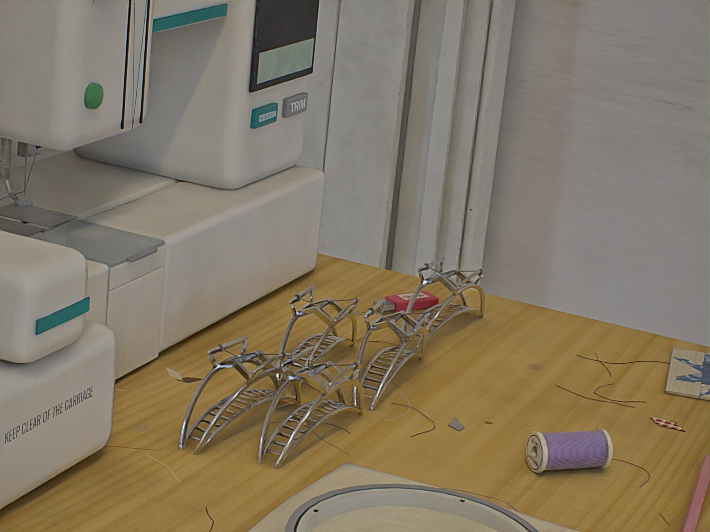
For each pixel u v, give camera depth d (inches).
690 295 97.44
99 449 39.35
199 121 48.90
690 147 95.44
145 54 43.38
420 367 47.12
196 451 40.32
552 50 97.45
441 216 99.26
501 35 95.99
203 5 46.29
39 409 36.42
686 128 95.28
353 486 38.69
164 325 45.43
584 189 98.60
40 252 36.07
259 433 41.87
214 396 43.76
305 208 51.83
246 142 49.00
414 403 44.65
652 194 96.98
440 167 98.09
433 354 48.16
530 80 98.42
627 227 98.06
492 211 101.30
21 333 35.24
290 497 38.71
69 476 38.60
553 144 98.74
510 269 101.69
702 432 44.74
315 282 53.04
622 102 96.46
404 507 38.71
